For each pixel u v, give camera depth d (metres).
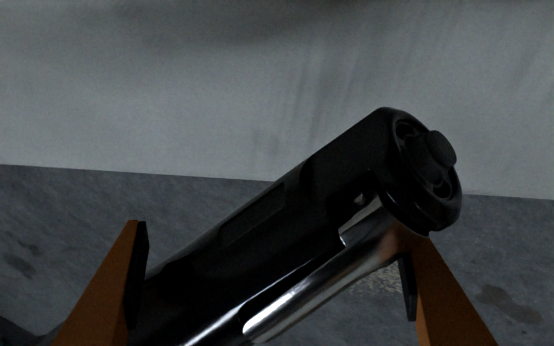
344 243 0.211
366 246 0.211
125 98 0.396
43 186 2.274
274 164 0.380
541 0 0.259
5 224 2.565
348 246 0.212
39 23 0.384
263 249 0.222
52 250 2.546
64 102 0.422
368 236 0.210
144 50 0.364
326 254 0.219
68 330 0.212
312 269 0.223
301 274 0.224
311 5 0.302
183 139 0.398
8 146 0.482
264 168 0.385
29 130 0.458
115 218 2.219
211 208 1.968
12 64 0.419
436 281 0.222
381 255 0.214
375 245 0.211
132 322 0.225
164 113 0.390
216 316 0.232
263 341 0.231
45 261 2.628
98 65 0.387
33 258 2.654
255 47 0.331
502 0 0.265
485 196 1.518
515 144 0.306
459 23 0.279
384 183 0.204
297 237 0.217
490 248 1.615
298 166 0.225
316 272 0.216
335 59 0.316
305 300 0.221
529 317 1.713
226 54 0.342
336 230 0.213
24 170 2.257
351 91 0.324
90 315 0.216
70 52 0.390
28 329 3.150
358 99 0.326
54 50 0.394
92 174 2.108
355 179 0.209
